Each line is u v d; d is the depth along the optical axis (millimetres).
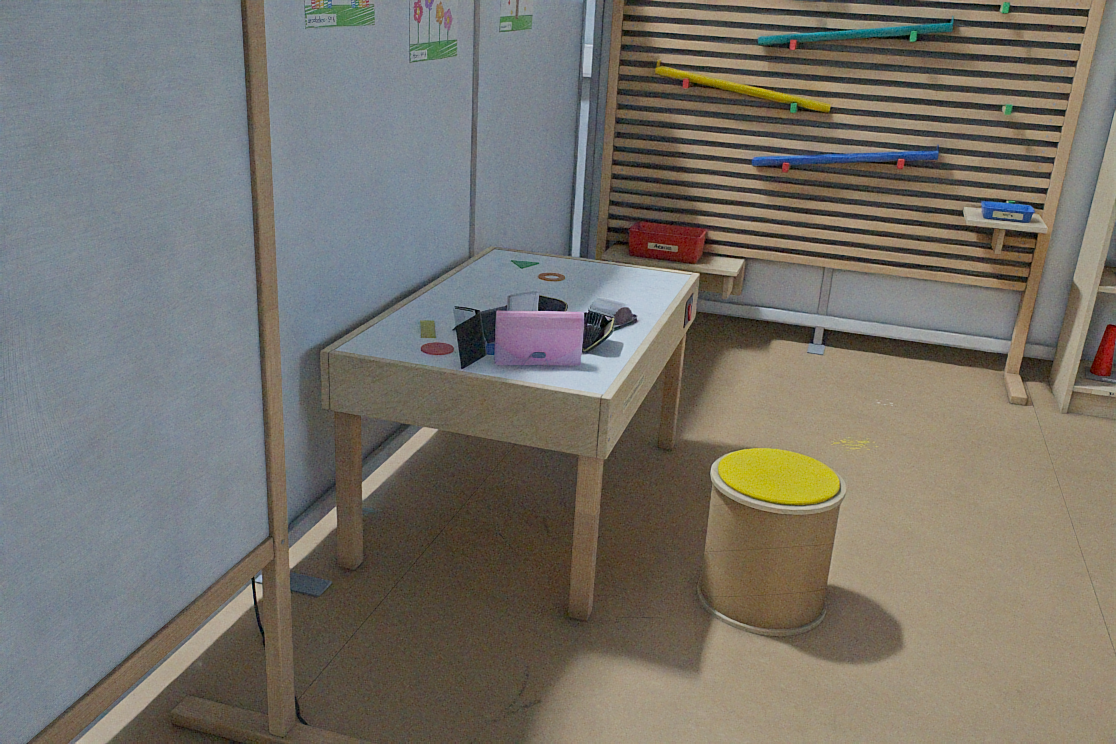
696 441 3107
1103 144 3506
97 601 1277
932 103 3574
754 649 2153
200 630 2107
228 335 1456
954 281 3703
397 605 2226
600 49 3866
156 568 1381
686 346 3910
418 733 1861
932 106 3538
